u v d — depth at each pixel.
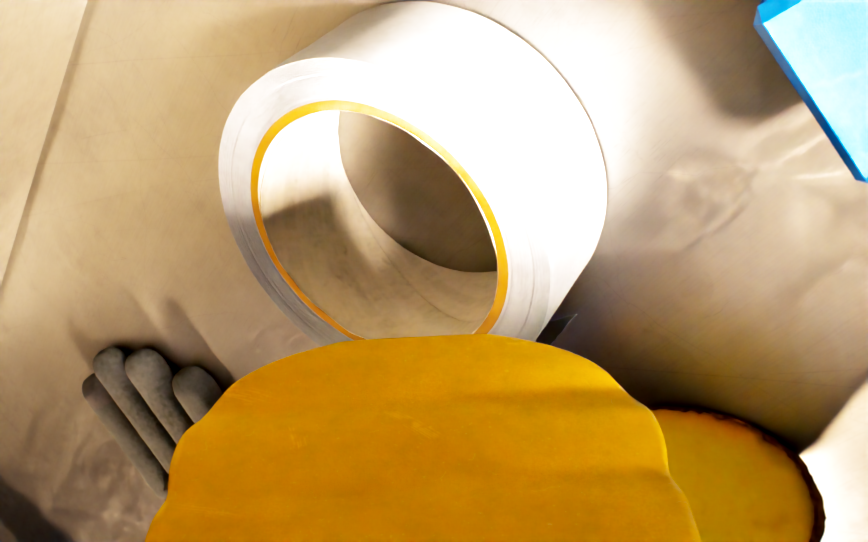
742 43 0.245
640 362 0.316
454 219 0.322
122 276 0.436
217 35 0.331
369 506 0.163
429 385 0.194
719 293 0.287
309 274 0.313
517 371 0.195
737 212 0.270
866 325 0.269
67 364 0.504
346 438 0.179
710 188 0.270
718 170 0.266
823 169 0.252
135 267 0.427
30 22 0.327
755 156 0.259
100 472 0.552
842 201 0.254
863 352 0.274
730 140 0.260
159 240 0.408
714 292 0.288
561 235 0.260
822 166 0.251
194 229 0.392
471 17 0.274
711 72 0.253
